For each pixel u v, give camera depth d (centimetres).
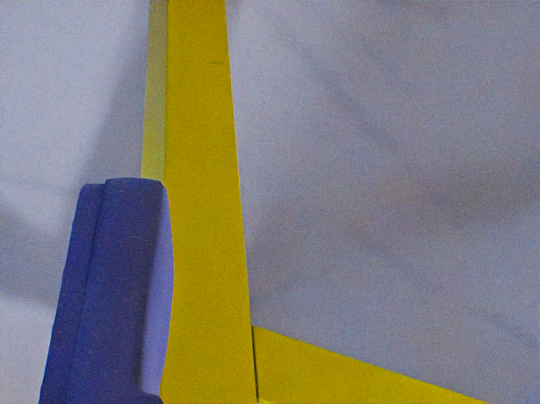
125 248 15.4
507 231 81.3
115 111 75.3
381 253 82.4
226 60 59.1
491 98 74.7
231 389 48.9
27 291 84.5
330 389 50.9
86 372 14.0
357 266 83.2
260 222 80.7
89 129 76.1
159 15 60.7
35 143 76.7
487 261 82.9
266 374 50.0
